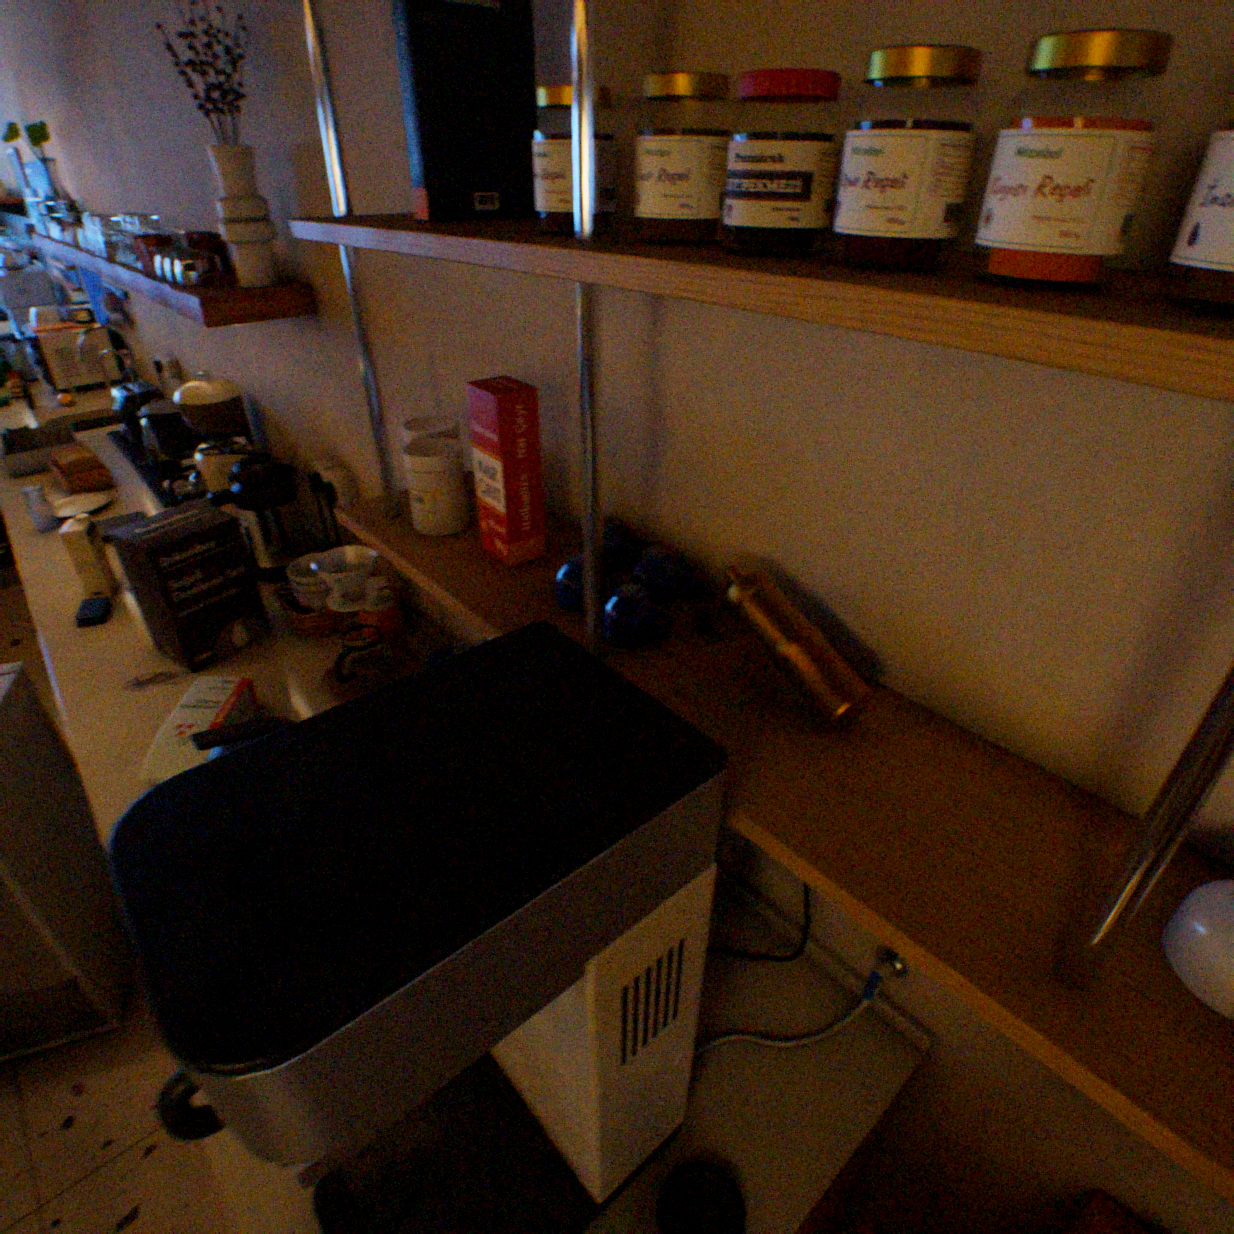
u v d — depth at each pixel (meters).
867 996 0.863
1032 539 0.580
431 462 0.976
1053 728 0.623
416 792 0.453
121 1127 1.563
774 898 1.029
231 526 1.514
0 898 1.441
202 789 0.452
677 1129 0.784
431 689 0.542
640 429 0.891
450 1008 0.392
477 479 0.948
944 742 0.672
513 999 0.432
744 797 0.612
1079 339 0.295
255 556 1.845
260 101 1.387
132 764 1.302
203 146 1.724
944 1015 0.850
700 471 0.839
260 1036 0.322
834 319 0.377
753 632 0.729
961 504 0.616
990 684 0.655
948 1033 0.856
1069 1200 0.799
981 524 0.609
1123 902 0.418
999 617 0.626
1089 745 0.603
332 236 0.791
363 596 1.414
